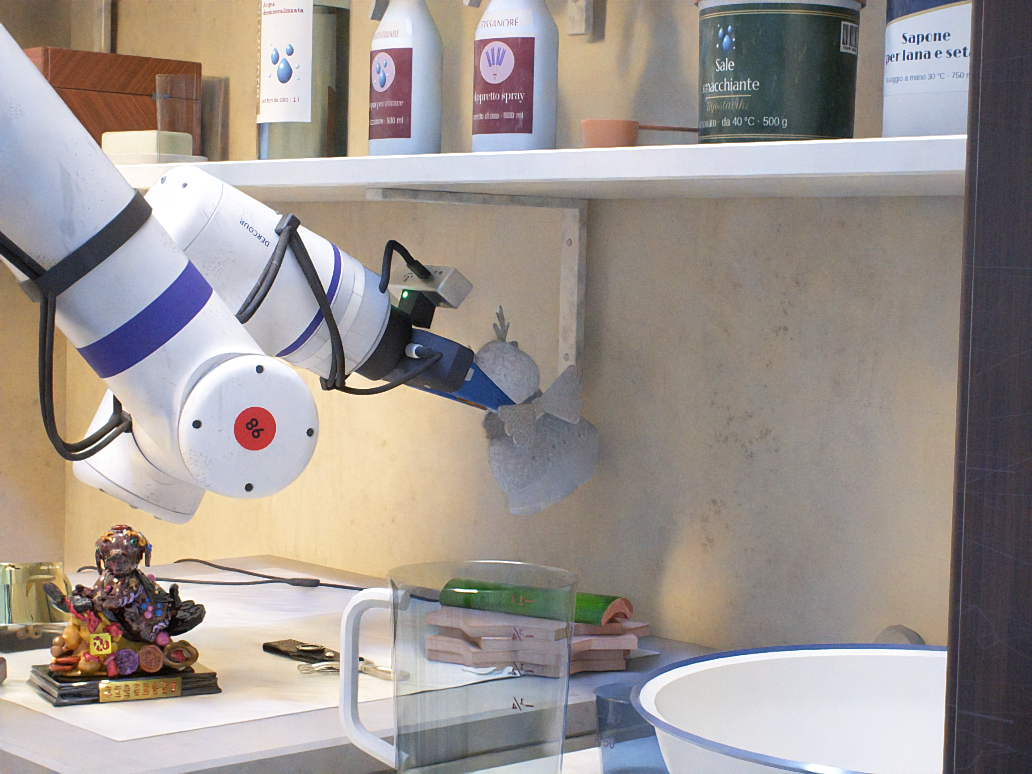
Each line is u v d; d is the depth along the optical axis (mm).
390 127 1713
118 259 1325
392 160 1530
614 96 1748
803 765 913
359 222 2015
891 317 1535
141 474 1487
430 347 1599
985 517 658
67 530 2452
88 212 1315
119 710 1373
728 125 1387
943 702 1195
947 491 1500
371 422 2008
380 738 1334
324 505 2068
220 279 1504
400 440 1975
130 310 1332
